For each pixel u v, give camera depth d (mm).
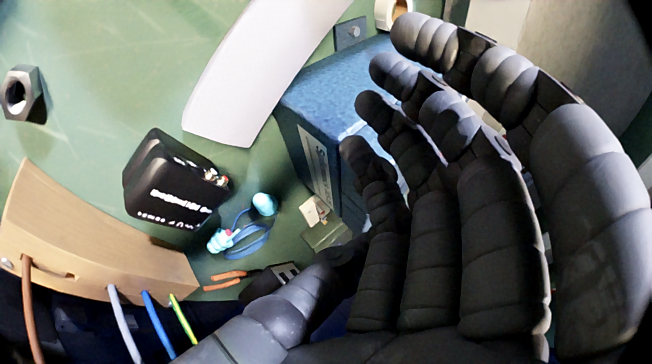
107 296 100
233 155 203
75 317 519
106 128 95
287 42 119
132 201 103
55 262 52
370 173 82
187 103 130
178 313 159
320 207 398
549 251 166
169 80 114
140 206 107
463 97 170
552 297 244
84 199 101
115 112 95
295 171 302
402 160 67
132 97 100
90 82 70
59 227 62
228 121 131
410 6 191
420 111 53
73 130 74
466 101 213
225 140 139
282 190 311
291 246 513
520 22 146
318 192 263
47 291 157
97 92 78
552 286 135
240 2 108
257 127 154
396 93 59
